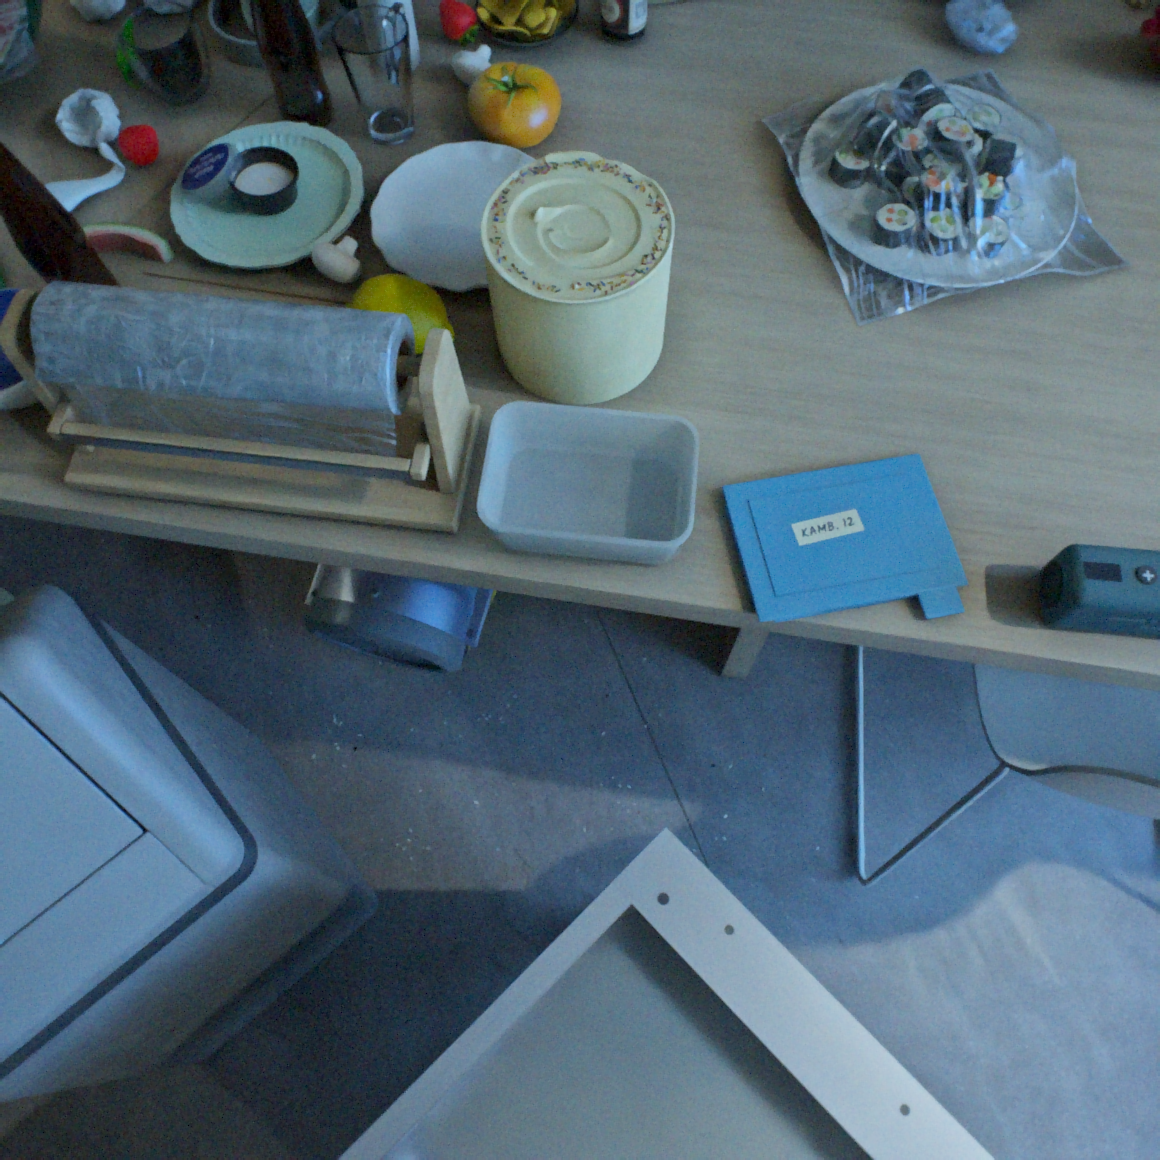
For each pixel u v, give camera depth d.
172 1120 1.327
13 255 0.990
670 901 0.832
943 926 1.425
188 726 1.045
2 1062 0.800
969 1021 1.372
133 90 1.089
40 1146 1.314
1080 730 1.095
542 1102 1.151
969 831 1.482
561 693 1.578
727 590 0.829
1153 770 1.070
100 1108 1.334
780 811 1.497
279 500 0.843
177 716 1.029
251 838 0.884
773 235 0.991
